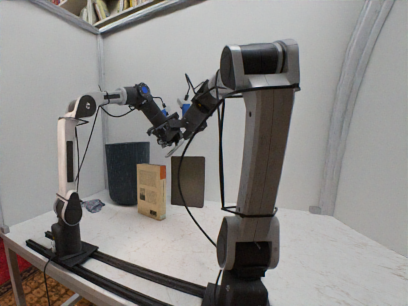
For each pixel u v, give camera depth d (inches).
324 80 24.98
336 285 14.38
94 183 53.02
